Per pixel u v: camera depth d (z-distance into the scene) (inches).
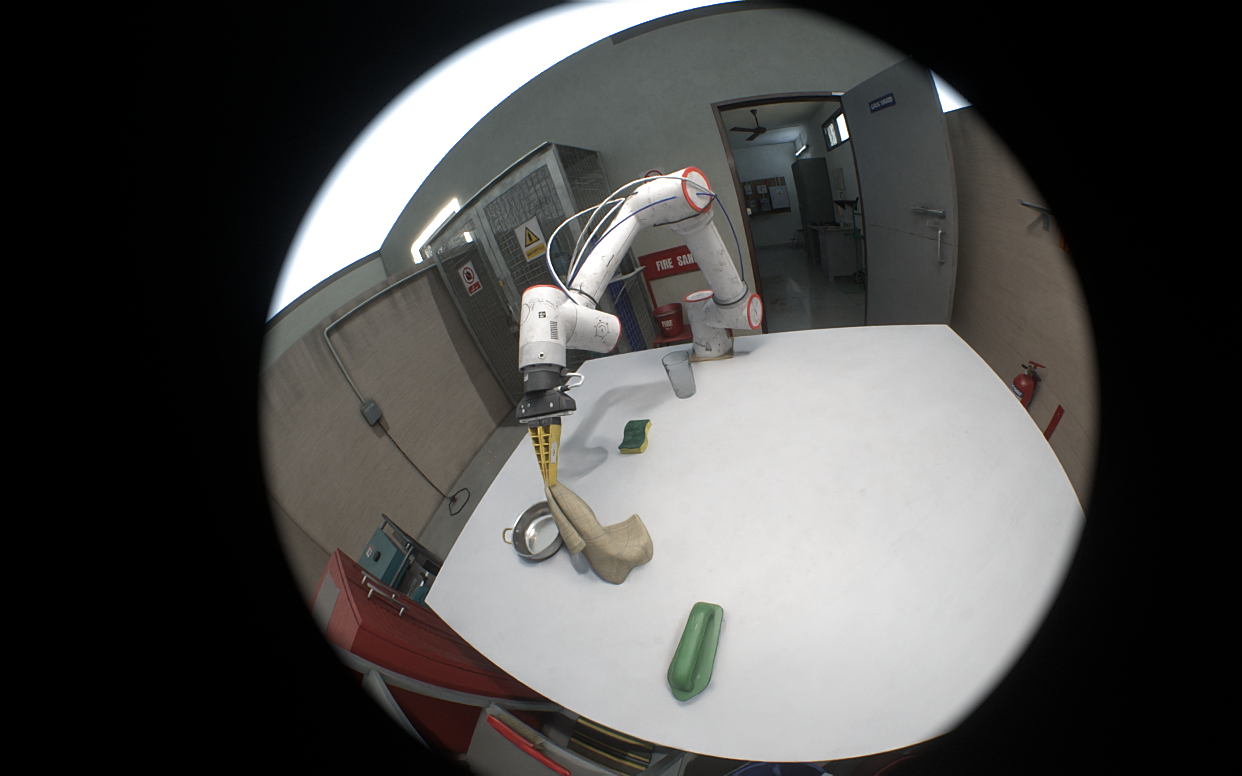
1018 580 6.95
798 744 6.73
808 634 12.06
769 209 220.84
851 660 9.80
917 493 16.08
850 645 10.55
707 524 20.30
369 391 51.99
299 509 23.42
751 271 79.95
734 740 7.94
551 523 23.78
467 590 18.78
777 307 120.40
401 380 63.56
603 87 45.42
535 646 14.41
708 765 16.78
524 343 15.34
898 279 54.20
